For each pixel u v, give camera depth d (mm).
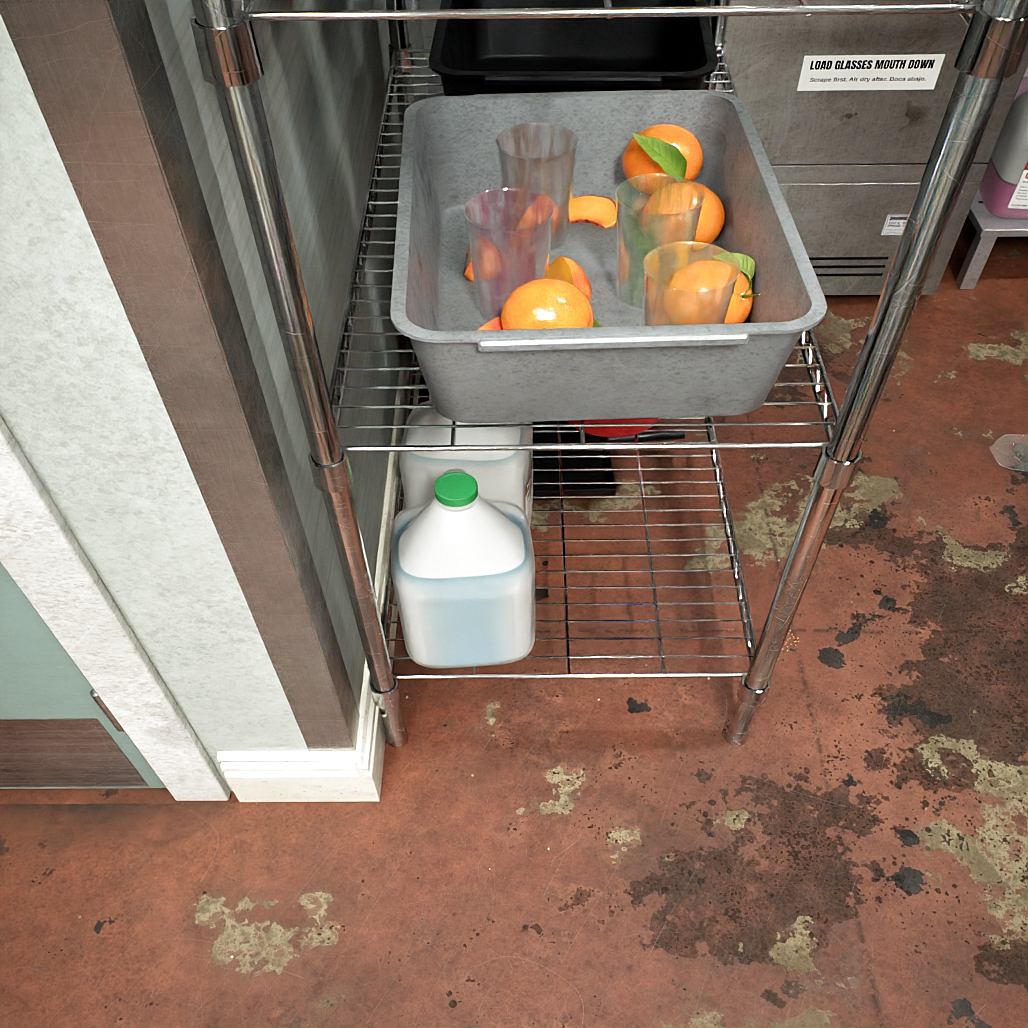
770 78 1590
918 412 1760
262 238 688
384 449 893
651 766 1312
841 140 1676
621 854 1234
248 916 1188
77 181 577
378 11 587
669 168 1033
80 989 1136
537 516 1607
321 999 1126
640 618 1471
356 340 1236
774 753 1323
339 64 1138
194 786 1248
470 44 1373
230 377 702
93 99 537
